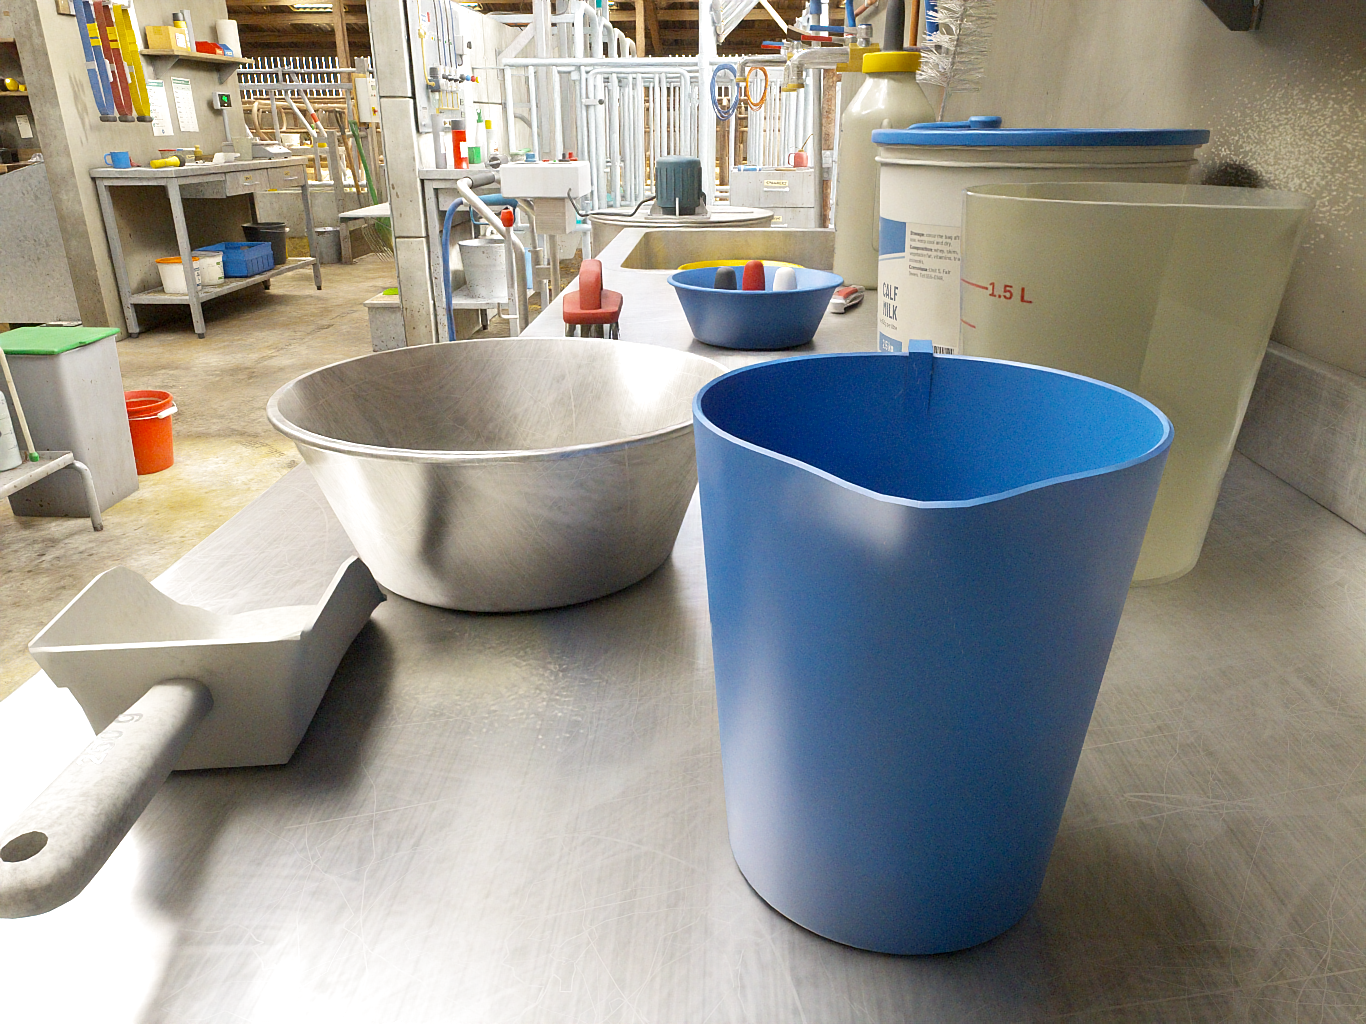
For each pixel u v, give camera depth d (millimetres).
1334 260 560
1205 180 713
